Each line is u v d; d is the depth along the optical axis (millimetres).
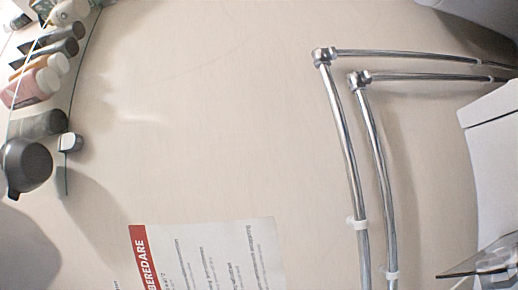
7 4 457
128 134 294
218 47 333
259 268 252
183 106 306
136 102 307
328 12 361
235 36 340
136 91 312
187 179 281
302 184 282
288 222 269
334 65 328
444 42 360
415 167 289
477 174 197
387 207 242
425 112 313
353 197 247
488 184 178
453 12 272
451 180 284
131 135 294
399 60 337
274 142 295
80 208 262
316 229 267
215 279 246
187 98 309
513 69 327
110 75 320
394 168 289
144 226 261
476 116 193
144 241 255
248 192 278
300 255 258
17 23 334
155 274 243
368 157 292
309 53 333
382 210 249
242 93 312
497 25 255
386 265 248
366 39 346
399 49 344
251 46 334
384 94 318
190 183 279
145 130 296
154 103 307
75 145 268
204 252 256
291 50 333
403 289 239
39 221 249
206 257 254
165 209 270
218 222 267
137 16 357
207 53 330
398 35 354
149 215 266
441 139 301
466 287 228
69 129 294
